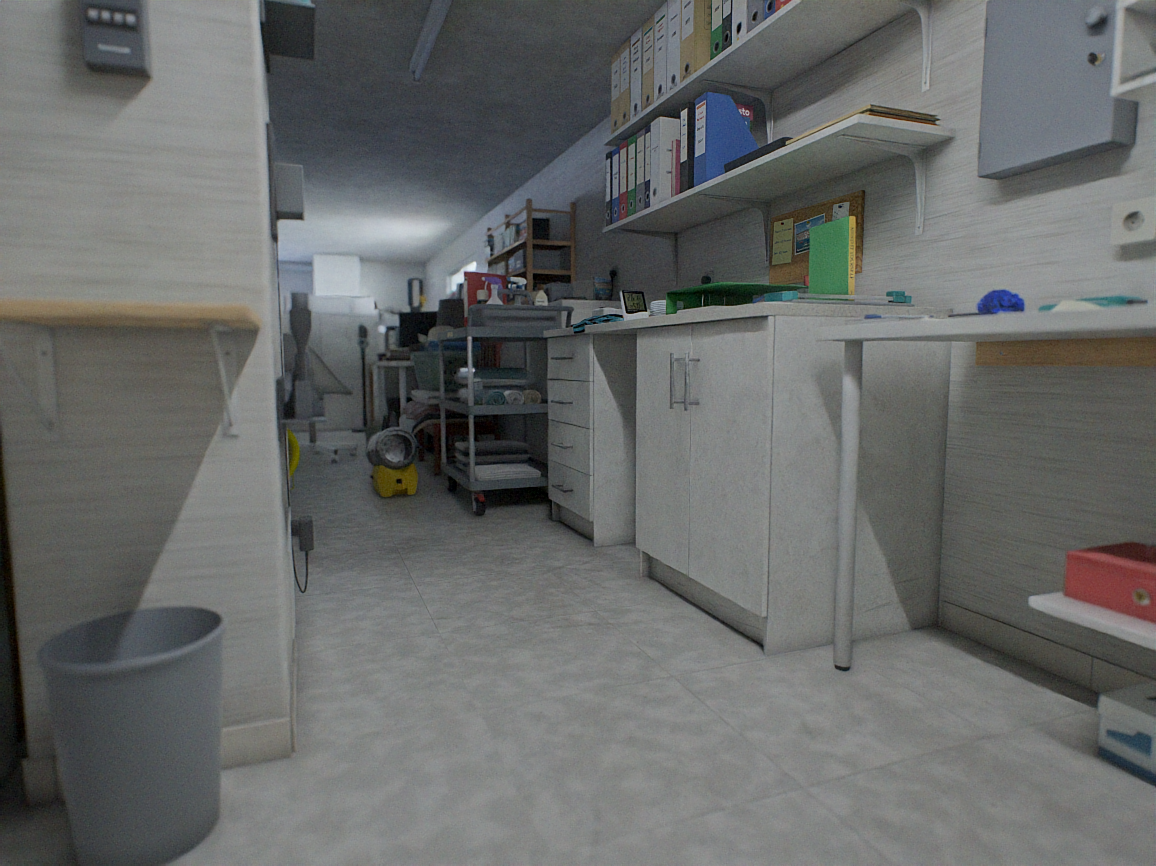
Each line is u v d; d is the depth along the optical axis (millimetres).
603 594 2179
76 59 1082
